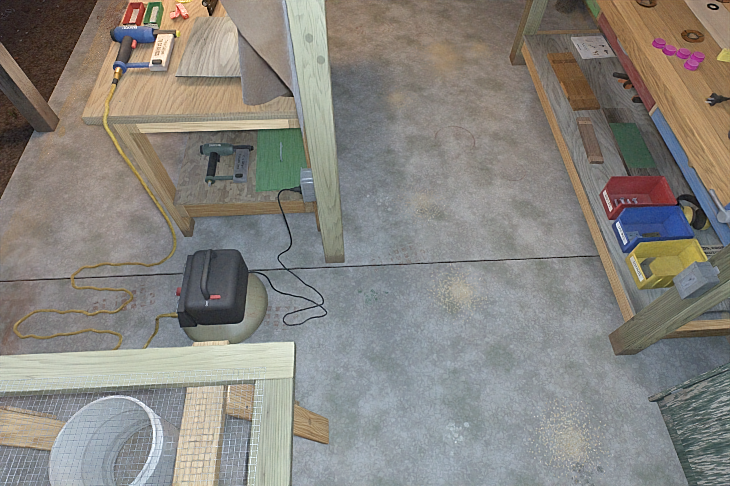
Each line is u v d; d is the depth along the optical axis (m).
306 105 1.277
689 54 1.475
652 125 2.258
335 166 1.502
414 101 2.661
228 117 1.466
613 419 1.705
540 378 1.787
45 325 1.892
